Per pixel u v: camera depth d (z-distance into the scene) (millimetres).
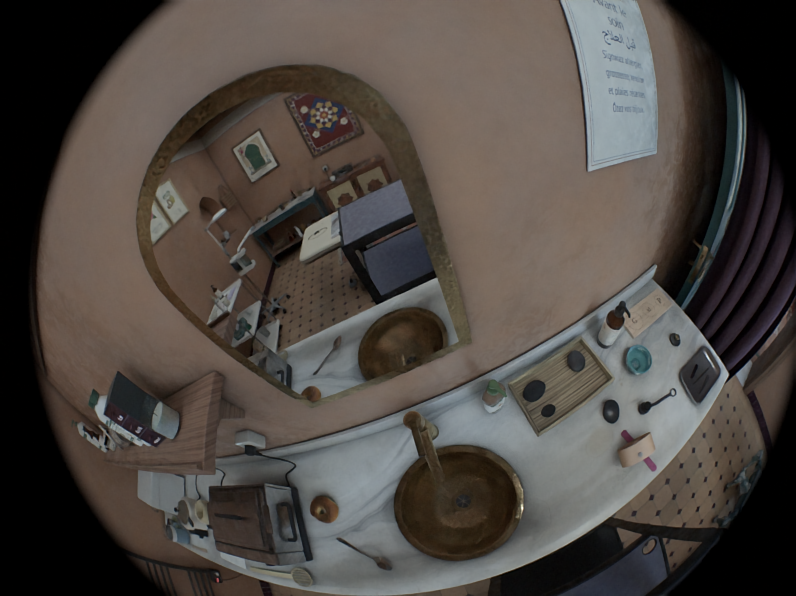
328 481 597
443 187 277
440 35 150
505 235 351
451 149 247
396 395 574
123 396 197
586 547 515
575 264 453
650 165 322
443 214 301
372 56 156
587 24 120
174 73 76
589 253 445
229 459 640
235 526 355
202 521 381
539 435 509
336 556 410
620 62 159
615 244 458
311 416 544
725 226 404
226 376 371
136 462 224
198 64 87
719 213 308
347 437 652
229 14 60
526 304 485
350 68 160
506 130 243
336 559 402
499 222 332
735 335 278
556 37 150
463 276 381
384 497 533
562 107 227
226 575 456
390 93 189
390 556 399
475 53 170
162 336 264
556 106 226
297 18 101
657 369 476
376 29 134
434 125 223
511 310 481
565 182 312
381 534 453
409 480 557
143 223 148
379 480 572
